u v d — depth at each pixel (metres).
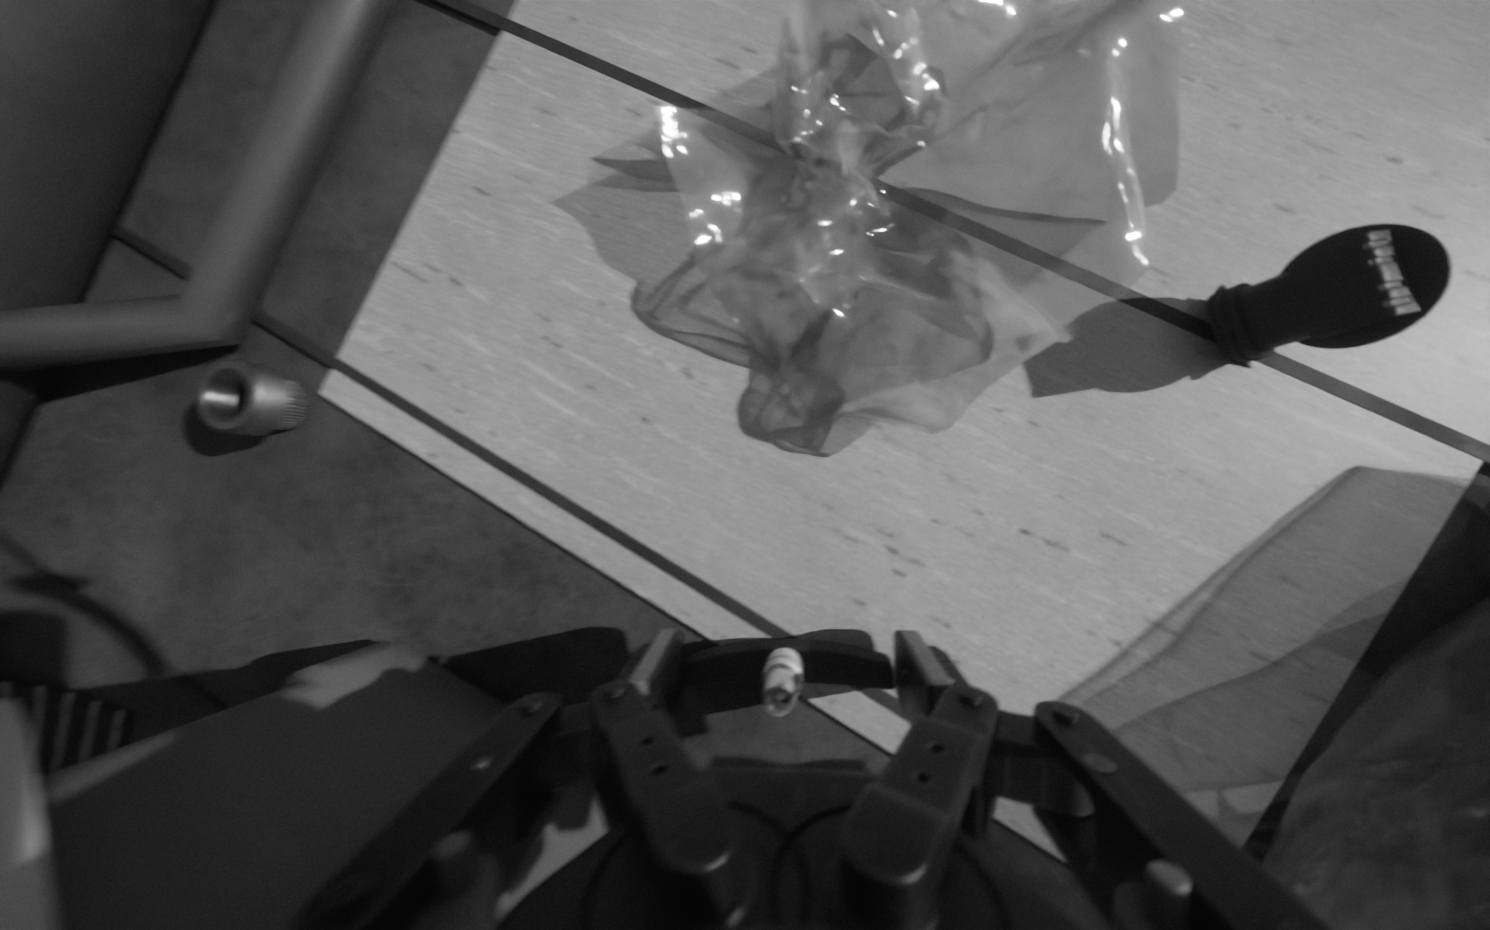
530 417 0.187
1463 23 0.146
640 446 0.180
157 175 0.222
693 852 0.064
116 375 0.222
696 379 0.178
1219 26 0.156
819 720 0.169
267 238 0.194
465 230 0.195
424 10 0.204
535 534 0.187
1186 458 0.153
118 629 0.213
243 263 0.192
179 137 0.221
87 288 0.226
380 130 0.205
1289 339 0.134
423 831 0.077
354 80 0.197
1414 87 0.147
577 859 0.073
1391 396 0.145
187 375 0.215
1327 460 0.147
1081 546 0.156
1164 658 0.151
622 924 0.063
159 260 0.217
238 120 0.216
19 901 0.072
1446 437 0.142
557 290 0.187
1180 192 0.156
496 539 0.190
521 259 0.190
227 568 0.208
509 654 0.187
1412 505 0.143
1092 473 0.156
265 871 0.102
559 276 0.188
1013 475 0.160
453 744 0.152
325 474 0.203
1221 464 0.151
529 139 0.192
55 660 0.221
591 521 0.182
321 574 0.201
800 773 0.090
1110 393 0.157
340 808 0.121
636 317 0.182
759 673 0.157
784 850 0.073
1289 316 0.132
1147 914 0.068
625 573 0.179
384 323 0.199
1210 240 0.154
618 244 0.184
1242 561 0.149
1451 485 0.142
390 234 0.202
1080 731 0.098
